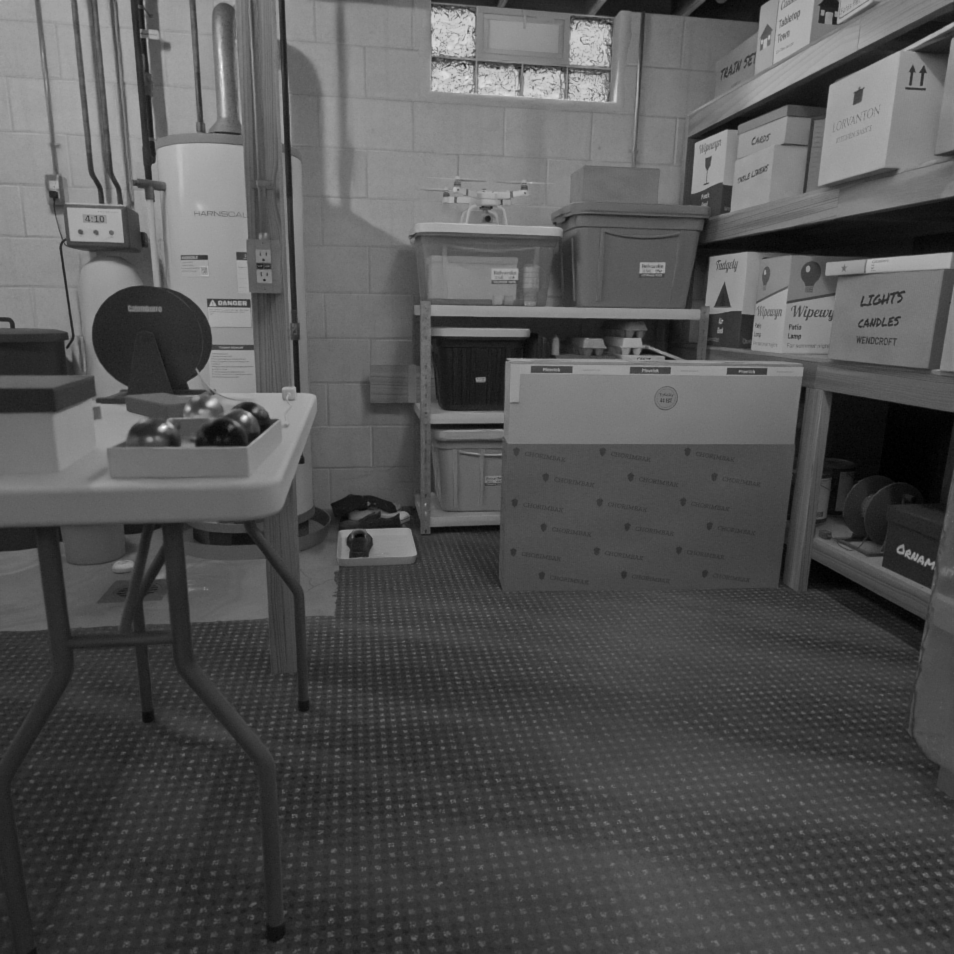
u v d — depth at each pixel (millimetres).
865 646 2070
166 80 2902
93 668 1876
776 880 1207
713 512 2424
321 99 3004
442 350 2923
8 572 2548
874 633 2156
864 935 1102
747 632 2149
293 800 1385
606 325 3218
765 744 1589
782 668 1933
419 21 2994
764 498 2426
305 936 1085
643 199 2894
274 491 820
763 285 2650
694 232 2946
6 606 2261
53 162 2884
